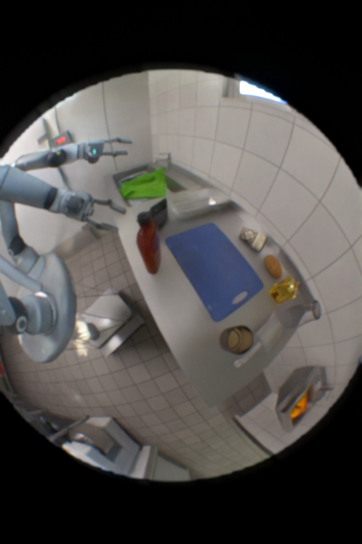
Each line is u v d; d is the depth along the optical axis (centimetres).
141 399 83.0
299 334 41.8
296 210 28.2
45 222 89.3
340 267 15.7
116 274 142.5
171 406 80.0
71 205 18.9
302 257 34.0
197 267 42.8
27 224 70.4
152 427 64.1
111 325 97.0
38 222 81.7
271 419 30.7
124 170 93.0
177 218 55.2
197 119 32.5
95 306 109.9
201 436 54.7
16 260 24.6
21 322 13.8
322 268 25.0
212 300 37.9
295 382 29.5
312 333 32.4
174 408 78.7
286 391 29.2
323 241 21.5
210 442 46.2
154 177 86.3
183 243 47.2
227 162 43.9
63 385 74.6
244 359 27.0
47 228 96.8
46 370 77.8
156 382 93.1
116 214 57.9
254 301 38.4
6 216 12.2
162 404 81.1
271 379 70.6
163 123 52.5
